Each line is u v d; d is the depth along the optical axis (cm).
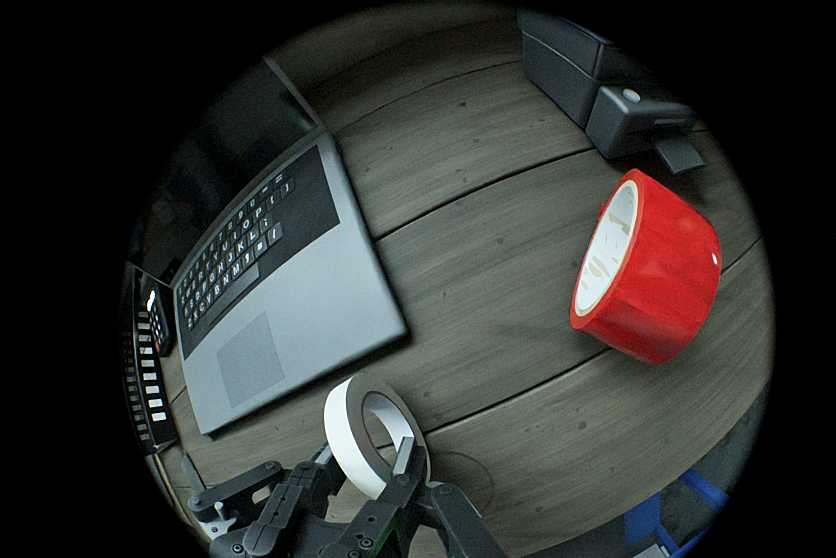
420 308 20.1
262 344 20.9
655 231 8.4
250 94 12.7
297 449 21.9
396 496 9.4
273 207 21.4
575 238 18.3
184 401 26.5
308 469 10.5
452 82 20.5
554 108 18.6
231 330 21.9
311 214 20.4
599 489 17.1
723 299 15.4
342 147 22.1
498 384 19.0
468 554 6.5
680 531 71.7
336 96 23.1
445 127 20.3
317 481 10.5
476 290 19.5
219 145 15.4
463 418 19.8
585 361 18.5
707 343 15.8
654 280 8.9
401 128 21.1
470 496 19.0
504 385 18.9
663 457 16.2
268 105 15.0
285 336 20.4
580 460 17.6
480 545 6.8
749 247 14.4
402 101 21.3
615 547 53.0
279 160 21.1
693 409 15.8
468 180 19.8
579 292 16.4
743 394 14.2
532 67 16.2
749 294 14.4
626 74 9.9
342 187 20.0
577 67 11.6
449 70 20.6
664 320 9.4
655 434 16.5
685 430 15.8
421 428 19.8
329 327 19.6
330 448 12.8
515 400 18.8
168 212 16.8
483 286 19.4
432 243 20.1
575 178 18.3
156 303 24.7
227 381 21.9
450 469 19.3
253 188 22.2
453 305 19.7
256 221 21.7
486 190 19.6
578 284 17.2
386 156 21.2
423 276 20.2
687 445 15.7
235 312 21.9
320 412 21.4
